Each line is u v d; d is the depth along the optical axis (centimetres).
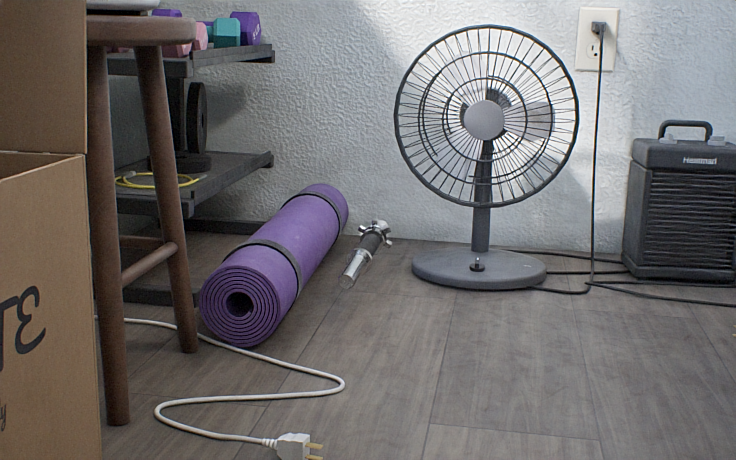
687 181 149.7
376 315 132.7
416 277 152.8
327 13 172.0
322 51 173.7
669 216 151.2
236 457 89.1
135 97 172.6
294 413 99.3
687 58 163.4
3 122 77.1
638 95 166.2
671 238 152.0
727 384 111.5
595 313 137.1
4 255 64.6
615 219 171.9
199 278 148.0
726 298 146.9
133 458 88.2
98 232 91.9
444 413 100.6
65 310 74.1
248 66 176.7
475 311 136.1
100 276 92.5
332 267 157.1
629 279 156.0
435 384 108.5
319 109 176.3
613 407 103.7
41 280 70.0
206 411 99.1
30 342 68.7
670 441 95.7
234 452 90.1
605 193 171.1
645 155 150.3
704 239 151.8
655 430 98.2
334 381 108.4
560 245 174.6
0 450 65.3
